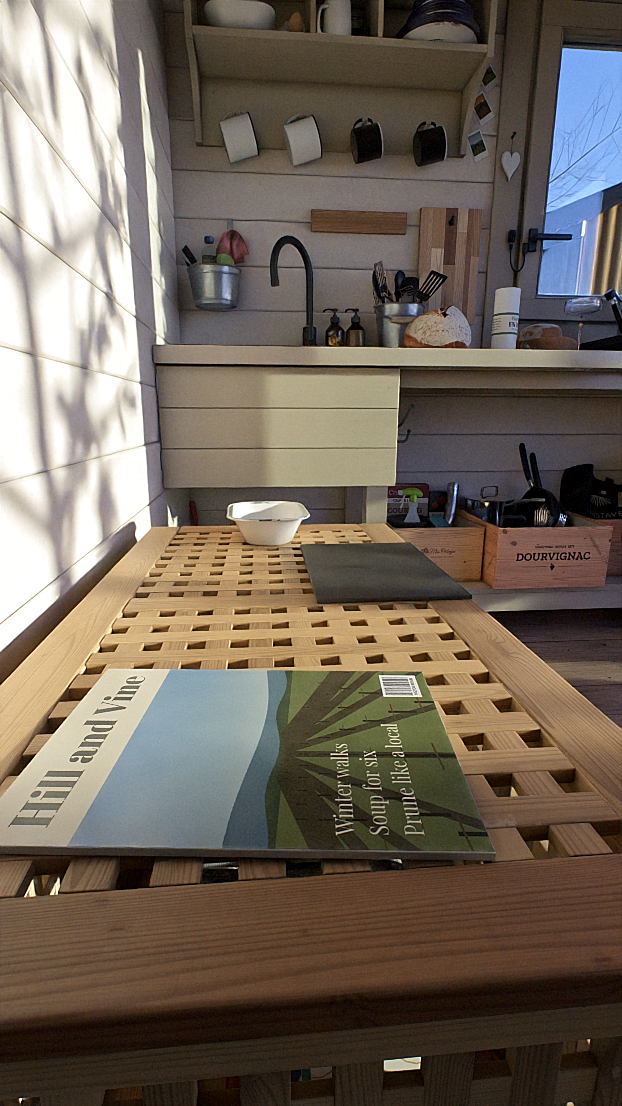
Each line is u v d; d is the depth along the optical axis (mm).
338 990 223
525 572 1743
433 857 287
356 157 1759
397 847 289
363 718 412
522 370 1590
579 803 330
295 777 345
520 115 1818
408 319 1775
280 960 234
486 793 340
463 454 2108
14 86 621
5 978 227
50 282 720
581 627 1925
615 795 337
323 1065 251
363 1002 222
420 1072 272
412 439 2075
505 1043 259
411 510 1923
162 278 1574
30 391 649
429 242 1882
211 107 1737
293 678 475
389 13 1718
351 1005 222
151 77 1464
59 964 232
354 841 293
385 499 1653
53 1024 211
